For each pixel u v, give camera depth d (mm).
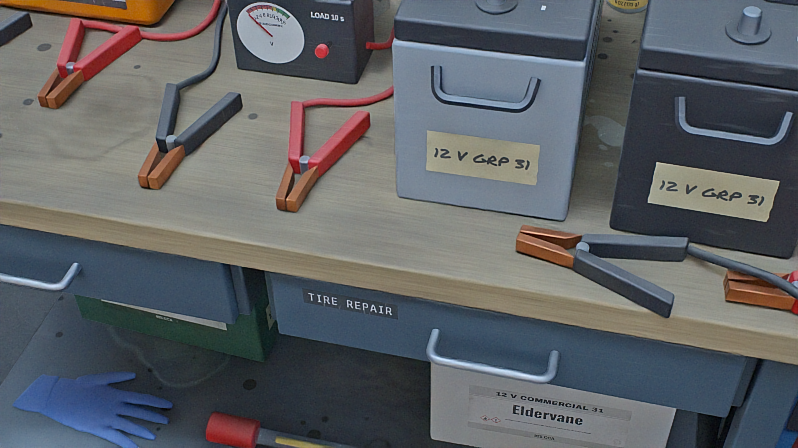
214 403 1569
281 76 1199
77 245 1084
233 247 1013
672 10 893
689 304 932
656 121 900
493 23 884
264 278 1144
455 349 1043
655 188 951
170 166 1067
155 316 1624
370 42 1190
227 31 1270
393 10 1296
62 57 1198
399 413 1548
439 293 983
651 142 917
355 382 1592
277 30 1155
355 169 1077
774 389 971
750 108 865
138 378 1607
